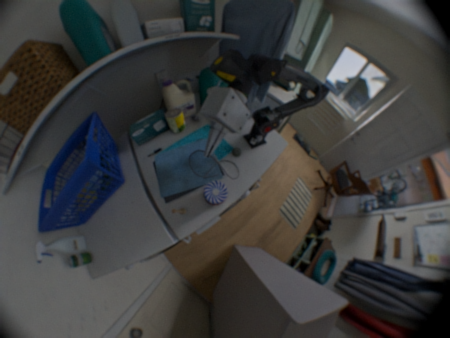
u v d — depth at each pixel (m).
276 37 0.182
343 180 0.733
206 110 0.196
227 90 0.166
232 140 0.458
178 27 0.200
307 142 1.669
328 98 0.782
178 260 0.924
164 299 0.360
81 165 0.147
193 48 0.405
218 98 0.178
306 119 1.427
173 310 0.294
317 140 1.408
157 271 0.621
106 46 0.099
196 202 0.351
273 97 0.837
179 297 0.470
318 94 0.168
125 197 0.350
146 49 0.266
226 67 0.142
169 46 0.317
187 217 0.328
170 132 0.486
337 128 0.862
